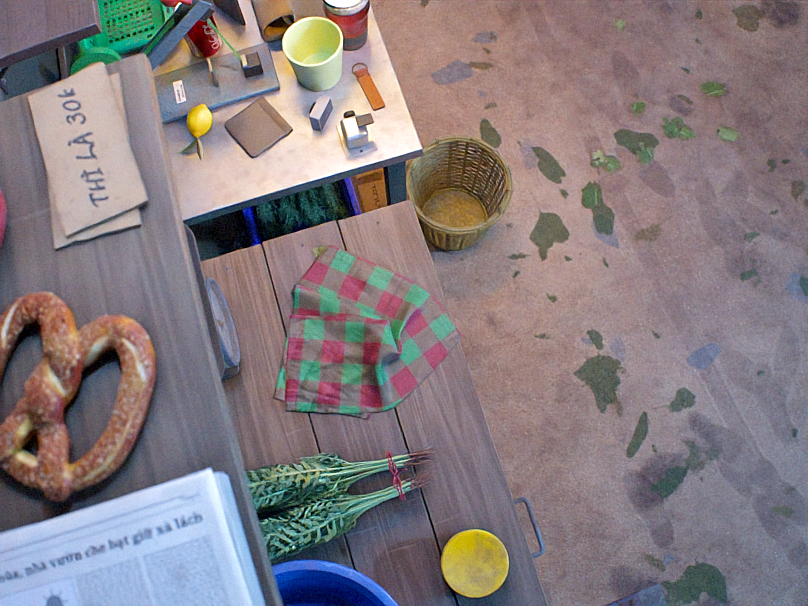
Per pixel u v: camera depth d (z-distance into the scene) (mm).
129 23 1366
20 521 552
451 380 1192
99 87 650
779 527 1871
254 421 1172
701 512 1884
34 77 1127
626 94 2218
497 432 1942
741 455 1924
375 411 1176
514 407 1960
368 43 1362
